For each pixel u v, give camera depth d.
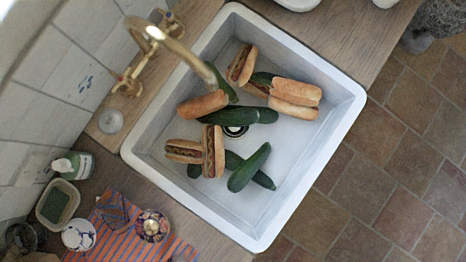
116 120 0.987
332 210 1.869
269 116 1.169
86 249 0.948
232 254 0.969
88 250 0.966
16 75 0.582
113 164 0.986
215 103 1.105
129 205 0.977
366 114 1.907
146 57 0.930
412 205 1.871
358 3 1.022
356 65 1.008
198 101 1.115
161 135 1.209
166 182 0.993
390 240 1.859
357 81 1.008
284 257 1.851
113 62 0.906
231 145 1.211
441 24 1.509
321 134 1.151
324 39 1.013
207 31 1.024
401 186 1.879
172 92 1.020
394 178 1.883
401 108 1.910
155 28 0.648
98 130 0.992
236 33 1.181
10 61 0.563
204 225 0.975
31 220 0.973
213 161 1.123
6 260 0.888
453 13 1.455
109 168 0.985
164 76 1.004
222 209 1.142
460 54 1.936
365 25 1.017
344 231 1.861
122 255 0.967
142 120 1.005
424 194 1.877
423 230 1.862
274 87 1.114
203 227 0.974
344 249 1.854
